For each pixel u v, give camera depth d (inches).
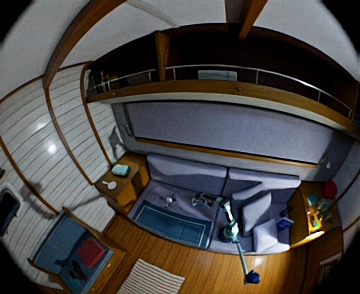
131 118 49.26
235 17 10.07
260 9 4.27
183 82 22.54
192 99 34.53
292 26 5.11
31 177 17.19
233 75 22.51
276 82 23.23
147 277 29.81
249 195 36.49
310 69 14.08
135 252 41.95
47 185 23.72
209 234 36.52
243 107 30.18
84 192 41.14
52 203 24.32
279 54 18.02
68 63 17.38
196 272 32.06
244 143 35.97
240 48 22.69
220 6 7.77
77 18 4.21
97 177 48.99
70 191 33.97
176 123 42.11
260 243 25.03
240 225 36.74
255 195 36.48
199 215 44.44
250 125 31.89
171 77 26.93
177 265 36.33
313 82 15.52
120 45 21.94
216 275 28.75
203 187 51.95
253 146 35.03
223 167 46.16
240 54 23.76
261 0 2.78
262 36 14.19
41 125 21.38
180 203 50.57
